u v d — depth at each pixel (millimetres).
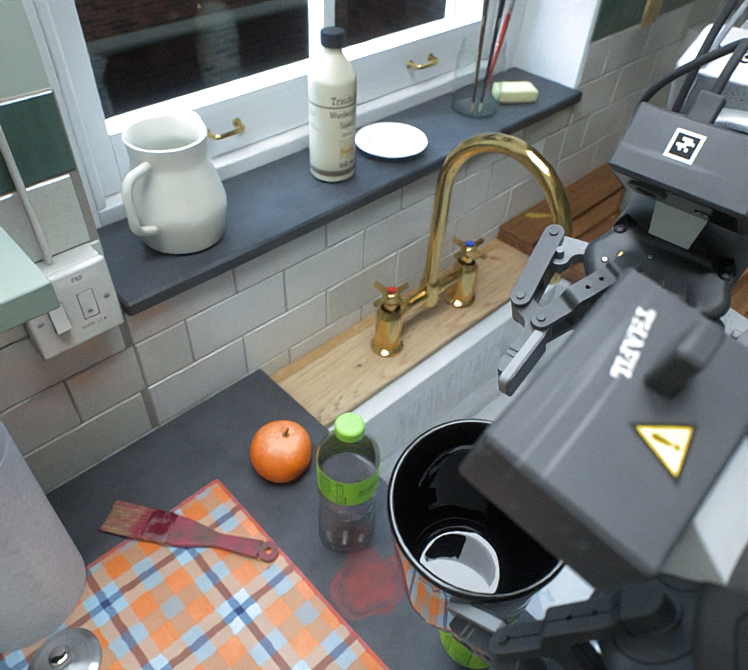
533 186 1219
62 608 631
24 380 647
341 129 812
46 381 667
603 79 1185
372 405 919
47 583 597
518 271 1150
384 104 1014
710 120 291
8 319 378
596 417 145
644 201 355
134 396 770
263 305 846
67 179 565
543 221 1219
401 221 969
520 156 738
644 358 153
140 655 623
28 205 540
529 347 353
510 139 745
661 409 147
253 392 877
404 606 669
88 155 715
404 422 992
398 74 1030
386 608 666
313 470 787
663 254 357
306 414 851
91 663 608
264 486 768
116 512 727
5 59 488
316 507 750
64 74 650
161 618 649
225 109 835
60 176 561
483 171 1059
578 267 1135
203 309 774
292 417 847
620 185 1329
